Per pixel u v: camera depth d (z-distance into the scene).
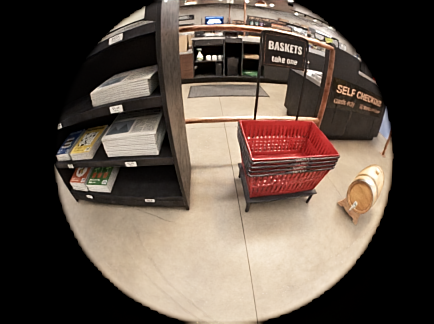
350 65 0.992
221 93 2.421
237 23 5.157
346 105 1.273
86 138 0.772
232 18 5.937
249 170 0.741
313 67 2.690
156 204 0.948
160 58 0.456
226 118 1.107
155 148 0.717
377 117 1.362
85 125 0.884
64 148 0.695
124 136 0.653
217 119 1.102
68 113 0.557
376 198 0.680
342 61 0.982
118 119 0.775
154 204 0.947
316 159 0.724
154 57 0.713
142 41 0.637
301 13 4.698
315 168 0.782
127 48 0.641
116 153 0.709
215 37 2.302
